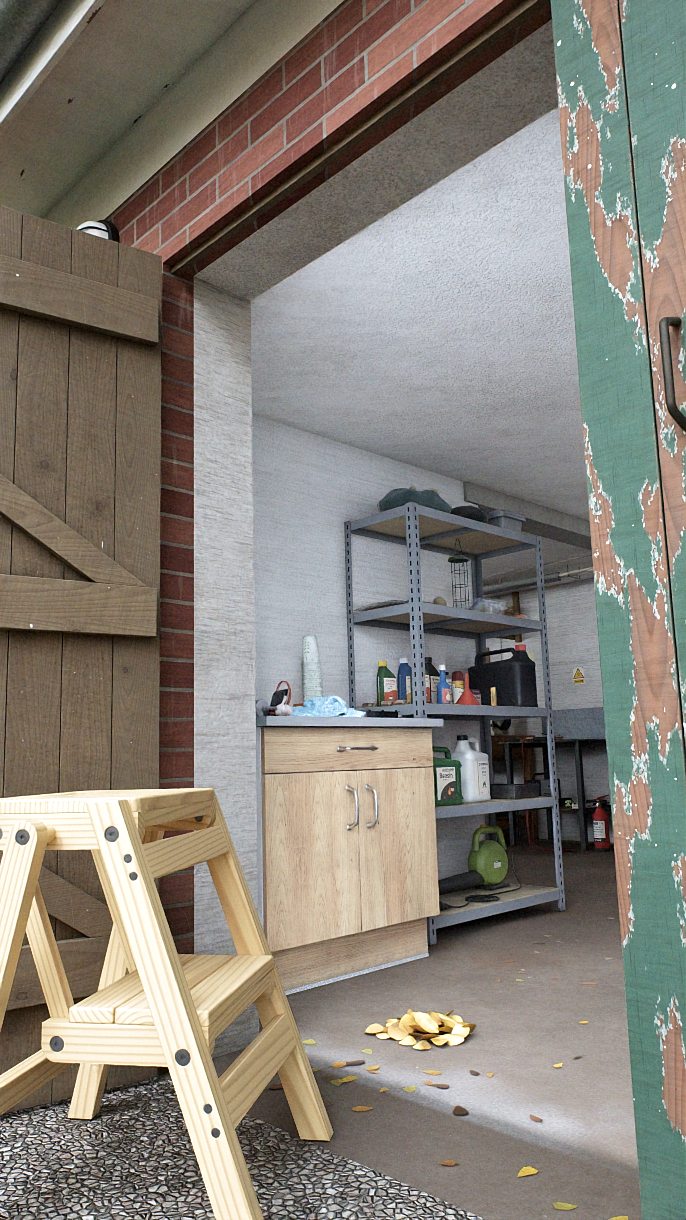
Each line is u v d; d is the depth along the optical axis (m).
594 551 1.323
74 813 1.428
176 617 2.221
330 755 2.850
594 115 1.394
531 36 1.635
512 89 1.764
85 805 1.427
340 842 2.829
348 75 1.848
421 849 3.095
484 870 3.944
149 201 2.424
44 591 1.966
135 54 2.283
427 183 2.047
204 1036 1.332
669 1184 1.157
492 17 1.590
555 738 6.587
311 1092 1.659
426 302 2.721
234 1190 1.255
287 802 2.697
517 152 2.052
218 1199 1.257
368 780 2.956
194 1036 1.301
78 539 2.030
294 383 3.281
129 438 2.168
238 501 2.415
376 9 1.802
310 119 1.929
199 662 2.252
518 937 3.413
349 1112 1.777
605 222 1.361
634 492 1.284
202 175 2.235
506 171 2.118
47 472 2.039
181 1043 1.301
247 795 2.303
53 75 2.345
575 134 1.417
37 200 2.861
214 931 2.176
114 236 2.522
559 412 3.634
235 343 2.485
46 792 1.931
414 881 3.048
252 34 2.127
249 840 2.288
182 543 2.265
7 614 1.913
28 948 1.837
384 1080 1.947
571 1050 2.108
